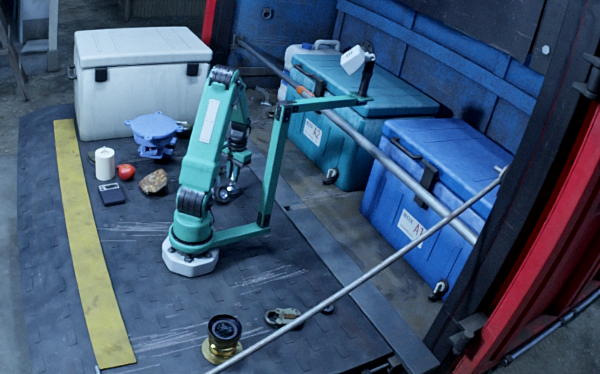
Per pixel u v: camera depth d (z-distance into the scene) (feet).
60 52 15.757
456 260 4.551
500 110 5.828
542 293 3.372
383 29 7.516
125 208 5.100
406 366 3.972
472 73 6.058
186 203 4.134
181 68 6.249
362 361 3.929
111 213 4.974
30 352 3.373
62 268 4.131
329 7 8.573
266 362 3.753
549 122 2.835
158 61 6.020
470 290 3.658
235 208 5.510
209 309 4.134
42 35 16.352
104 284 4.064
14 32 17.385
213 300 4.237
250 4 7.794
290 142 7.180
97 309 3.796
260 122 7.585
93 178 5.444
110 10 22.011
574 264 4.069
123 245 4.593
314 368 3.784
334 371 3.789
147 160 6.023
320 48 8.034
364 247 5.333
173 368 3.504
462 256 4.474
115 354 3.451
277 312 4.166
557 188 3.133
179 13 21.814
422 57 6.960
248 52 8.340
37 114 6.655
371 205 5.686
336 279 4.837
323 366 3.818
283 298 4.429
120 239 4.658
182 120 6.725
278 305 4.344
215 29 7.777
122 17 20.997
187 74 6.307
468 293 3.680
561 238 2.838
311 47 7.740
